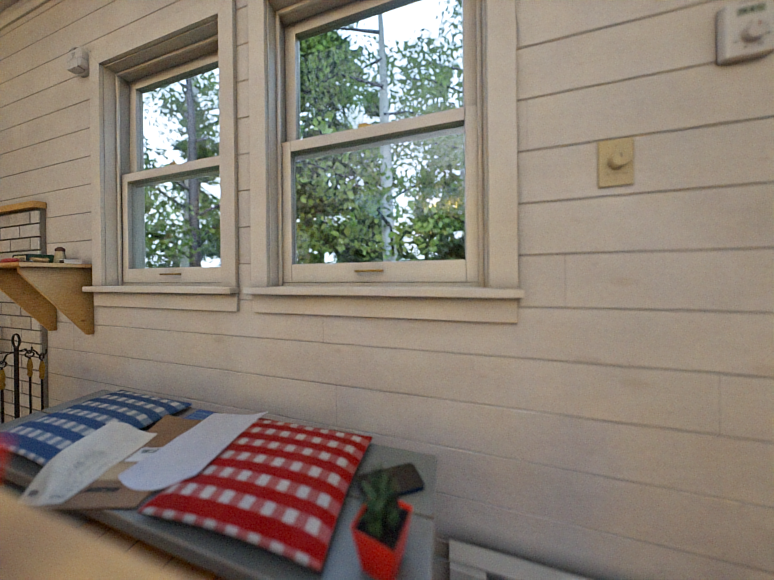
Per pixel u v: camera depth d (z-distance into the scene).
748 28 0.491
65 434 0.660
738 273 0.522
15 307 1.331
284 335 0.858
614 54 0.583
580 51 0.602
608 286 0.588
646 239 0.567
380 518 0.381
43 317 1.220
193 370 0.985
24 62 1.342
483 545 0.673
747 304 0.519
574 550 0.611
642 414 0.571
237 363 0.920
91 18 1.167
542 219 0.628
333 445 0.610
